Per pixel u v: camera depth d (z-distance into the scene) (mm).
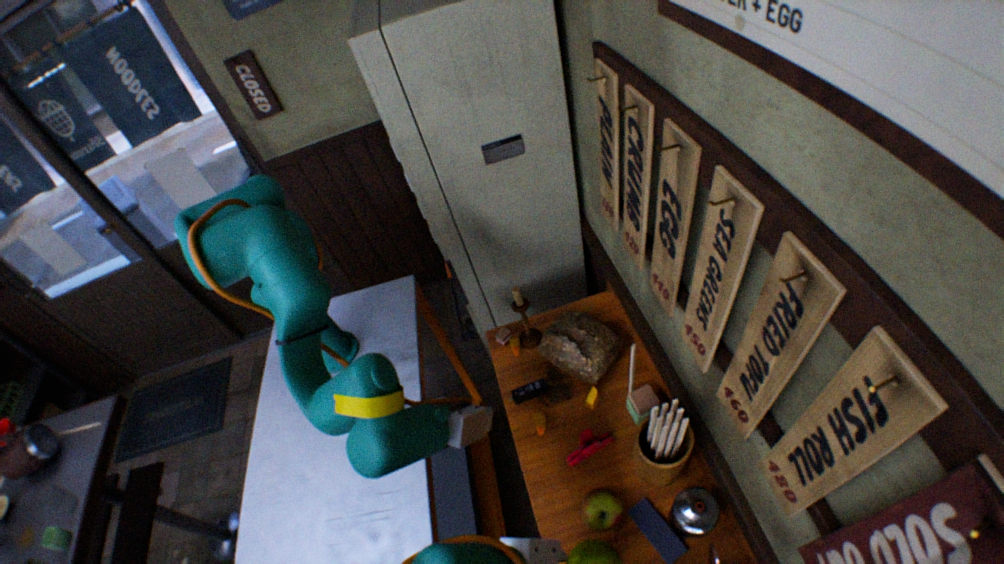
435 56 725
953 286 214
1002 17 132
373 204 2050
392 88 748
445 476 1499
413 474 844
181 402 2266
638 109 530
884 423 269
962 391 206
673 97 472
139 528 1161
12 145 1496
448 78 759
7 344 1881
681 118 450
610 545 702
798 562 492
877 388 249
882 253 264
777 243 358
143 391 2380
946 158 186
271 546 787
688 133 447
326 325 598
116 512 1856
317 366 594
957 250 205
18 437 956
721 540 667
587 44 686
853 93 232
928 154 196
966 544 197
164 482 1938
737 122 382
